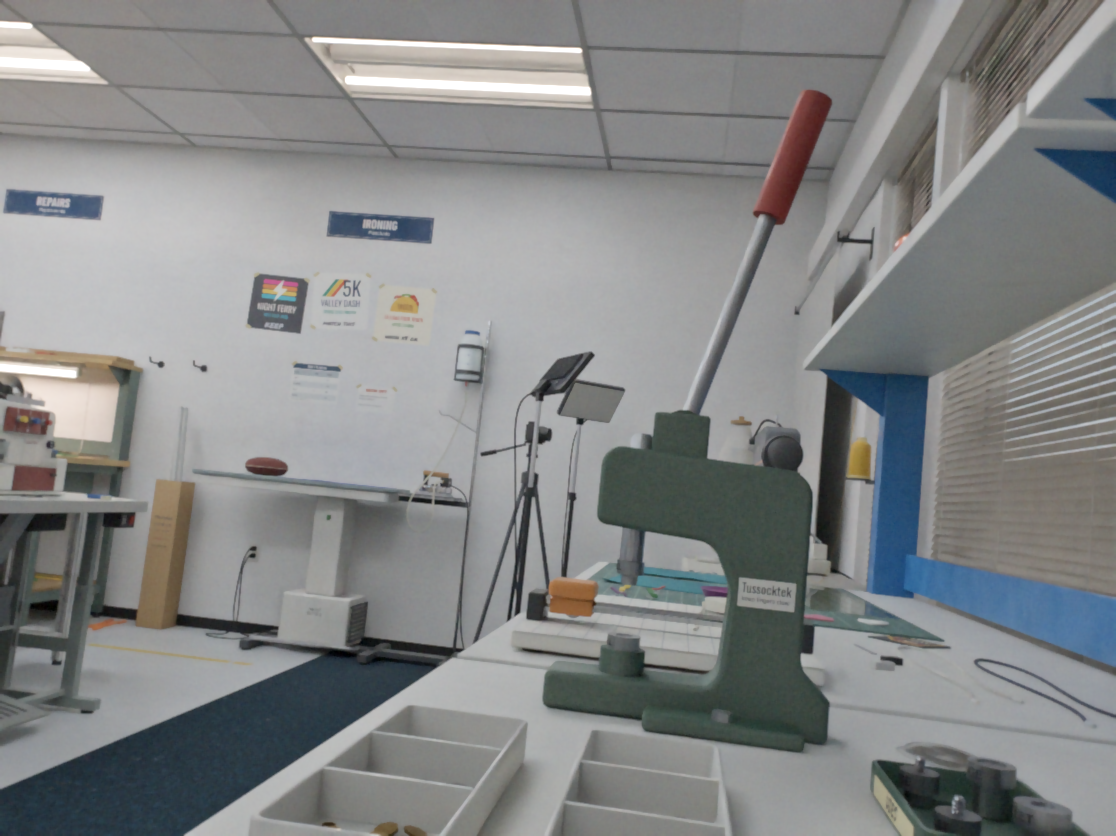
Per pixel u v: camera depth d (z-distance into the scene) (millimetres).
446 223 5338
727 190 5151
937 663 1158
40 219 5661
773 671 677
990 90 2577
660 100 4286
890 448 2255
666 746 542
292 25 3932
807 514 684
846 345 1976
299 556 5268
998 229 1143
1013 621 1493
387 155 5380
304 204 5458
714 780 471
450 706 671
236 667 4383
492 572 5122
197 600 5320
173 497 5209
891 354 2027
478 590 5123
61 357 5229
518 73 4395
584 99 4424
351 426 5300
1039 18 2051
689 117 4444
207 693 3847
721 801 441
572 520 5093
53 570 5445
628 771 476
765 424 5009
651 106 4359
